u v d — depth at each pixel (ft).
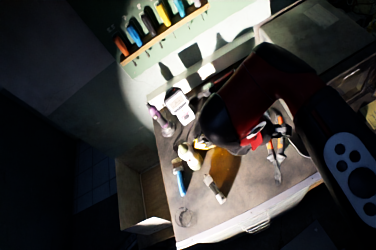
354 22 2.029
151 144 5.023
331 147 0.699
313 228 4.221
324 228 4.142
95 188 7.877
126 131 4.400
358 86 2.224
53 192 7.398
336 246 3.872
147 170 5.127
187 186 3.035
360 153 0.630
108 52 2.968
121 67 3.234
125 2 2.479
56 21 2.383
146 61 3.244
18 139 6.768
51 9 2.260
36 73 2.780
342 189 0.677
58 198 7.511
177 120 3.694
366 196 0.588
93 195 7.756
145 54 3.145
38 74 2.803
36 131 7.735
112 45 2.856
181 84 3.655
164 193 4.625
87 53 2.861
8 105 6.834
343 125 0.683
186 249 5.346
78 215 7.634
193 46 3.366
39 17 2.270
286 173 2.490
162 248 5.054
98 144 4.426
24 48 2.461
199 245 5.253
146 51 3.112
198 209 2.799
